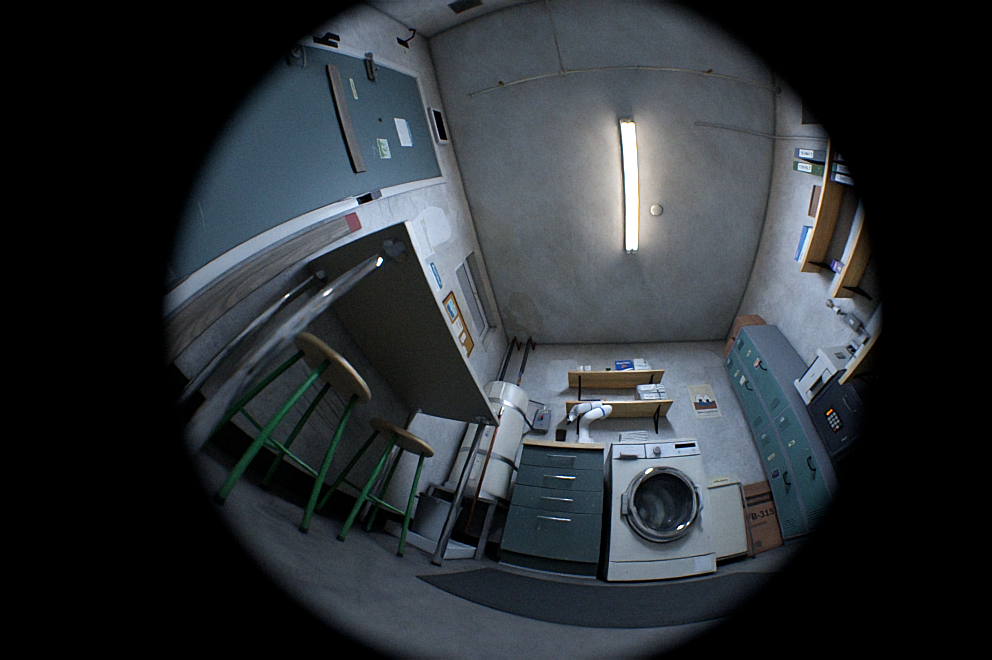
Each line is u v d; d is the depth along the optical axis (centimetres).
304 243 60.3
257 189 41.1
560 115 139.3
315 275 64.8
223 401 15.2
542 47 102.2
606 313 252.5
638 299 232.0
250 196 39.3
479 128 155.8
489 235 221.9
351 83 62.1
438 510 93.6
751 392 134.7
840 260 62.9
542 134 152.4
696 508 78.0
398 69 86.3
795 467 69.2
